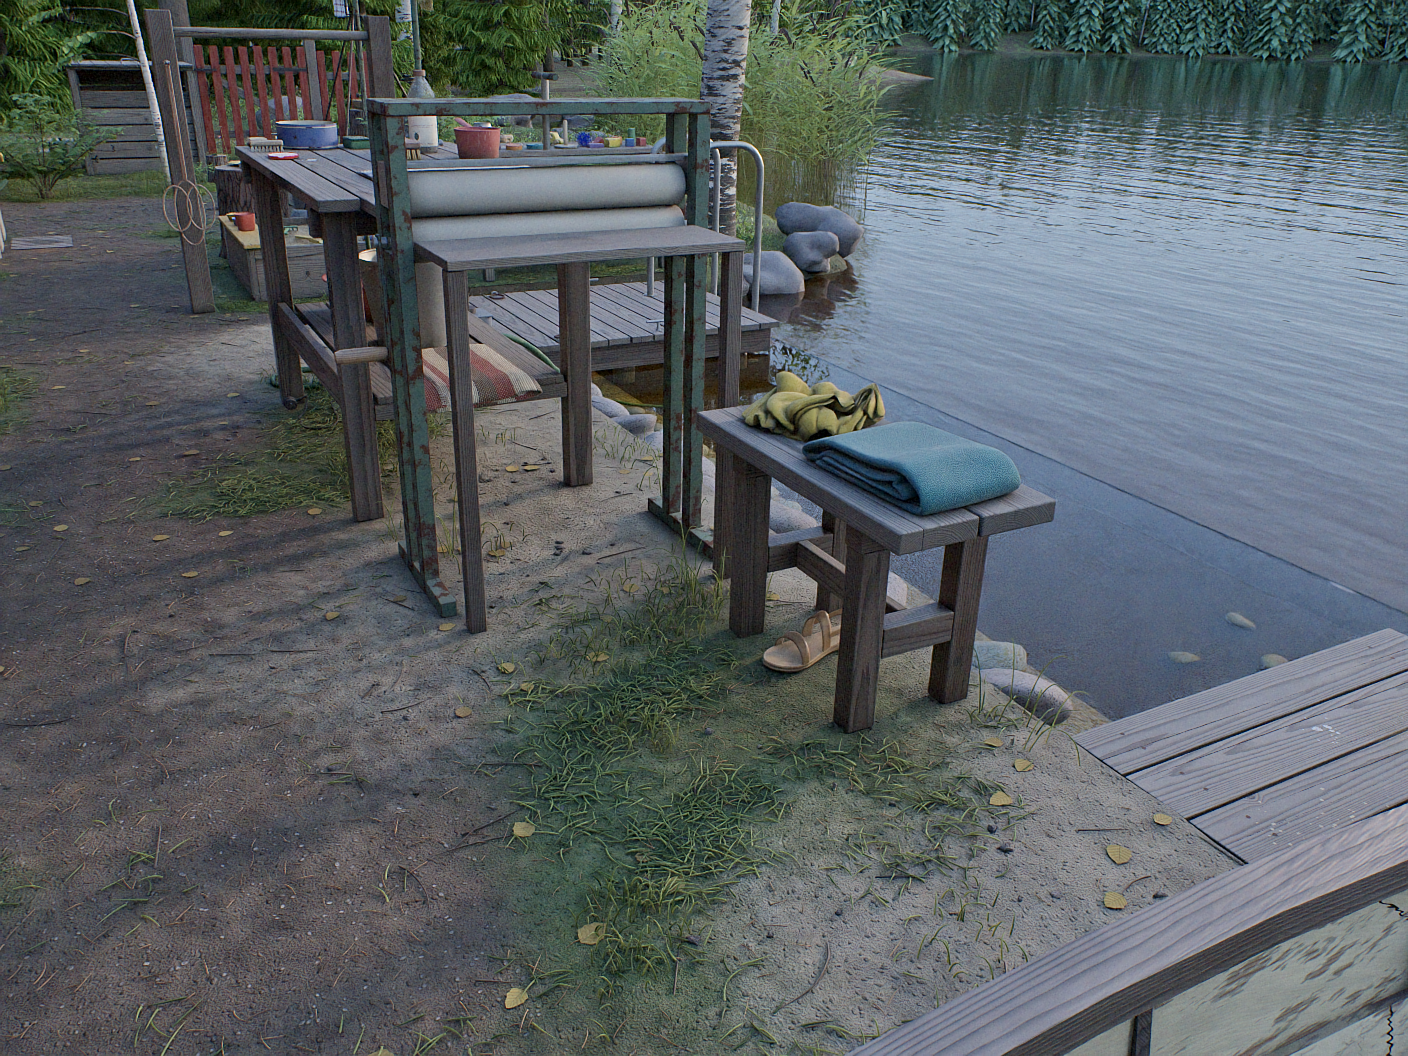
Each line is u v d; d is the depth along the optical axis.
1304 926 0.761
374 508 2.932
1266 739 2.099
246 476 3.212
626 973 1.540
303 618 2.442
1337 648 2.424
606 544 2.839
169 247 6.466
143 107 10.128
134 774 1.923
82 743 2.005
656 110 2.398
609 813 1.855
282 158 3.290
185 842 1.767
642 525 2.944
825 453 2.035
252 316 4.973
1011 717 2.149
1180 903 0.742
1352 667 2.351
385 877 1.700
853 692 2.048
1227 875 0.770
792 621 2.478
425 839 1.791
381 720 2.085
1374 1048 0.853
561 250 2.200
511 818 1.840
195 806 1.846
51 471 3.219
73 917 1.616
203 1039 1.424
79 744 2.002
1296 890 0.758
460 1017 1.461
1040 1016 0.649
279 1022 1.451
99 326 4.737
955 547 2.065
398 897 1.664
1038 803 1.905
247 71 10.371
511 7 17.978
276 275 3.649
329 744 2.012
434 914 1.633
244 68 10.351
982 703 2.160
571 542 2.849
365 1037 1.435
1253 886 0.761
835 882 1.716
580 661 2.268
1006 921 1.650
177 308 5.086
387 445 3.418
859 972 1.554
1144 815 1.882
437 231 2.309
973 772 1.978
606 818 1.840
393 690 2.187
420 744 2.024
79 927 1.598
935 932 1.628
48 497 3.033
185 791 1.881
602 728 2.089
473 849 1.768
